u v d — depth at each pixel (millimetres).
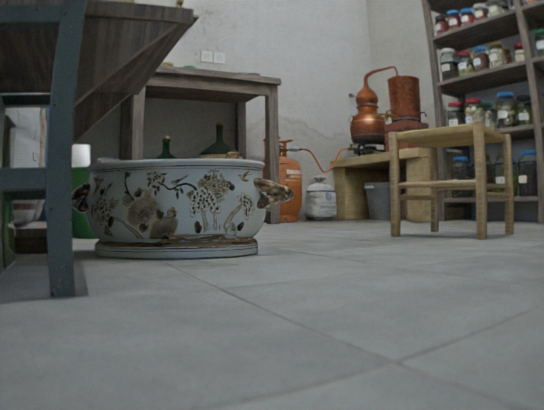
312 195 3003
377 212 2954
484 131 1119
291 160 2807
